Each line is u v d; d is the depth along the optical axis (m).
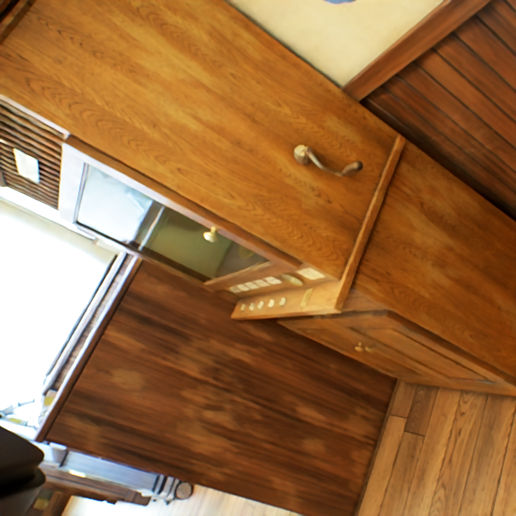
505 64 1.046
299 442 1.968
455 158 1.406
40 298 4.047
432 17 0.980
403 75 1.178
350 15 1.073
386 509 1.921
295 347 2.013
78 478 4.020
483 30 0.988
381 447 2.123
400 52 1.091
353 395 2.127
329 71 1.260
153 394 1.708
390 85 1.225
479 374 1.542
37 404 3.943
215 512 3.125
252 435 1.872
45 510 7.068
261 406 1.906
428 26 1.003
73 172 1.073
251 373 1.902
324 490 1.998
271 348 1.958
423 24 1.003
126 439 1.647
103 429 1.615
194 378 1.788
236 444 1.836
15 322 3.937
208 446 1.782
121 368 1.666
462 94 1.168
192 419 1.766
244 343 1.903
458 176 1.482
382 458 2.084
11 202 3.860
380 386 2.206
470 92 1.154
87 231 1.567
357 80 1.222
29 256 4.044
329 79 1.288
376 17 1.054
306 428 1.992
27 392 3.918
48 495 7.754
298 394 1.993
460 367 1.525
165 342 1.751
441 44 1.056
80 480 4.025
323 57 1.221
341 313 1.482
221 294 1.880
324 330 1.731
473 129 1.267
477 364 1.420
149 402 1.698
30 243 4.060
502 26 0.965
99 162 0.961
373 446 2.146
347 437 2.085
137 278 1.730
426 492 1.799
